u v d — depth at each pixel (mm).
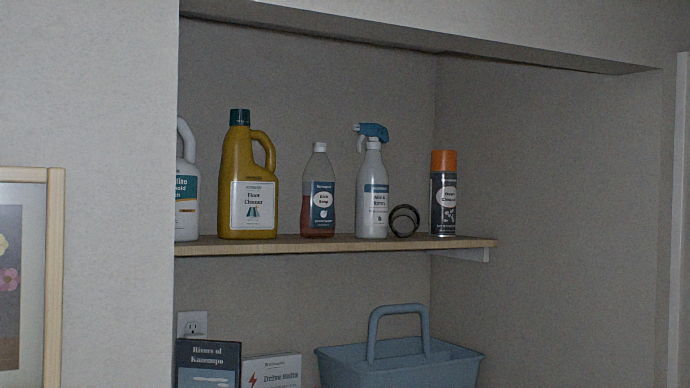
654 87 1283
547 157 1513
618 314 1345
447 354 1737
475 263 1719
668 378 1293
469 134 1747
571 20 1149
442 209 1684
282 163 1657
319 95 1702
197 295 1560
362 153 1767
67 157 767
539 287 1528
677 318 1278
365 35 1051
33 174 733
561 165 1478
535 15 1109
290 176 1668
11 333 737
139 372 811
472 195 1733
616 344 1348
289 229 1670
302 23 984
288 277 1672
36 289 748
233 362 1369
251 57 1611
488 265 1677
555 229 1490
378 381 1491
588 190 1413
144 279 812
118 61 791
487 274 1679
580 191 1431
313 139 1696
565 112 1471
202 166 1559
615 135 1357
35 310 748
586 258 1415
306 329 1699
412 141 1843
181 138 1534
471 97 1743
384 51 1793
